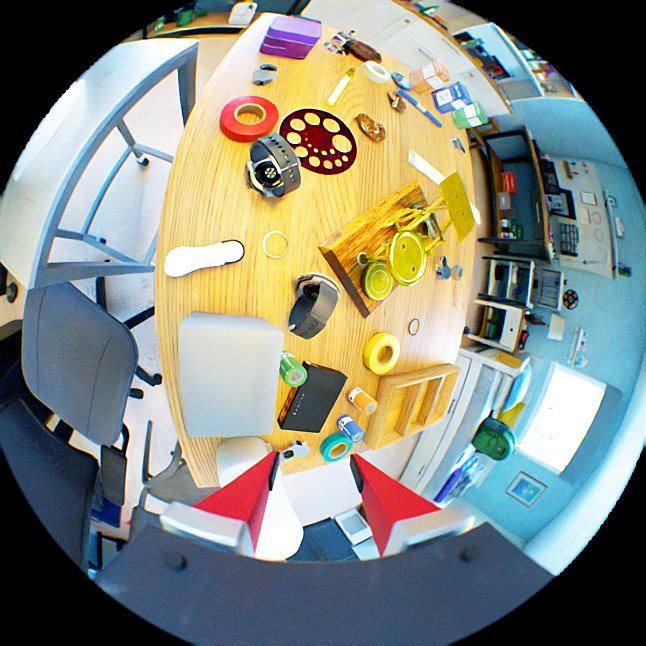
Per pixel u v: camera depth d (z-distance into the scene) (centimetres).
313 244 24.9
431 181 31.4
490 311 181.3
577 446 76.2
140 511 35.0
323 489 156.3
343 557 123.2
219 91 13.4
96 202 37.1
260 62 13.1
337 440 32.7
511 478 149.4
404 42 36.0
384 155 25.9
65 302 26.4
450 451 165.8
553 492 80.2
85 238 38.7
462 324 46.1
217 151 16.8
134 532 25.0
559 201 84.2
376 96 22.1
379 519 6.0
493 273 179.3
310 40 10.2
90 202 44.5
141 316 64.8
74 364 29.1
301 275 22.9
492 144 137.7
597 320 80.7
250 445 24.8
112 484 20.4
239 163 18.4
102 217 51.2
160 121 48.1
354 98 20.9
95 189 43.8
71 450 22.2
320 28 8.6
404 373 38.0
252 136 16.8
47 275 10.3
